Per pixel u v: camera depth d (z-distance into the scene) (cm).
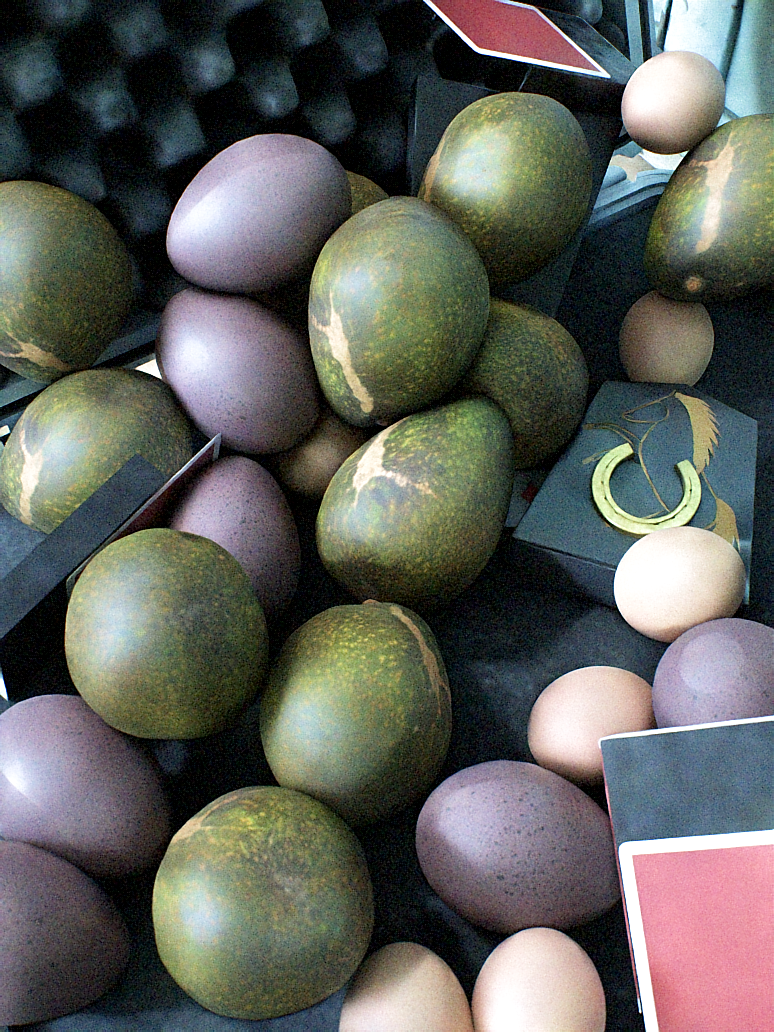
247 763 50.4
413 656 45.7
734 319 65.1
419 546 49.6
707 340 59.6
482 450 50.4
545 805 43.1
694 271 57.1
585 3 64.6
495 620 54.3
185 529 50.4
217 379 50.7
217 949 38.3
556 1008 40.5
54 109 56.0
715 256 56.4
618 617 54.4
